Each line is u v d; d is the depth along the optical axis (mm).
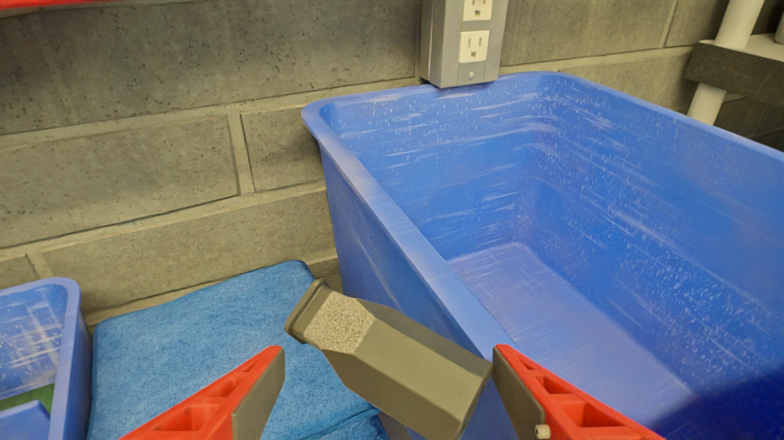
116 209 406
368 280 362
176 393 326
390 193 485
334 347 123
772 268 332
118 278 442
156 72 365
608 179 461
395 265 280
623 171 443
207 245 468
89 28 329
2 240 376
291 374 344
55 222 388
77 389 326
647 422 388
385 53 446
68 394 287
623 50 593
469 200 541
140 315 396
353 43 426
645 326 451
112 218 409
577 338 470
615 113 439
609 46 578
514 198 573
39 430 291
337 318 130
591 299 513
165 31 352
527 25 504
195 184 428
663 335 433
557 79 494
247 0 367
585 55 567
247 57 390
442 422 111
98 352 362
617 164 448
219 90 394
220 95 397
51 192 374
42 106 341
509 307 509
